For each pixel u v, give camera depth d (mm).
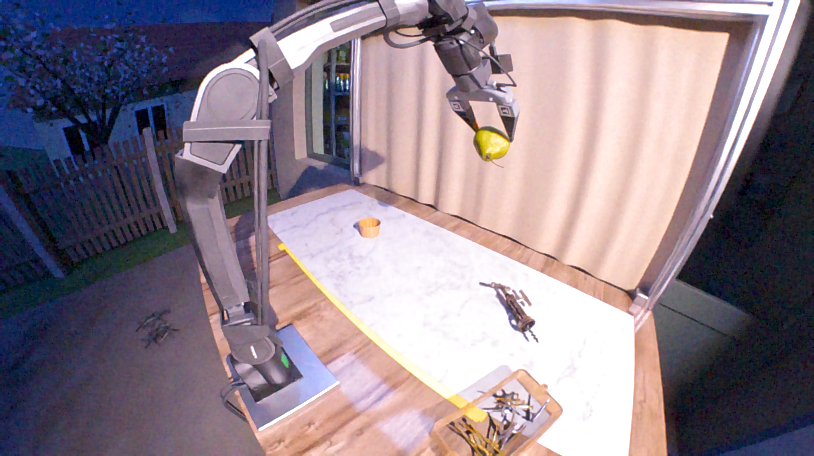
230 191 2666
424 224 866
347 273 613
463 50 259
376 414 298
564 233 647
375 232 766
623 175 461
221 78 126
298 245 714
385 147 1095
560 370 341
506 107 311
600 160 493
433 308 516
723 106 204
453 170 875
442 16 224
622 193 475
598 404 255
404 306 520
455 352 410
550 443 221
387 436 264
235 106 143
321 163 1858
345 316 486
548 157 614
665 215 386
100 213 1337
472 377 358
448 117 809
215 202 181
